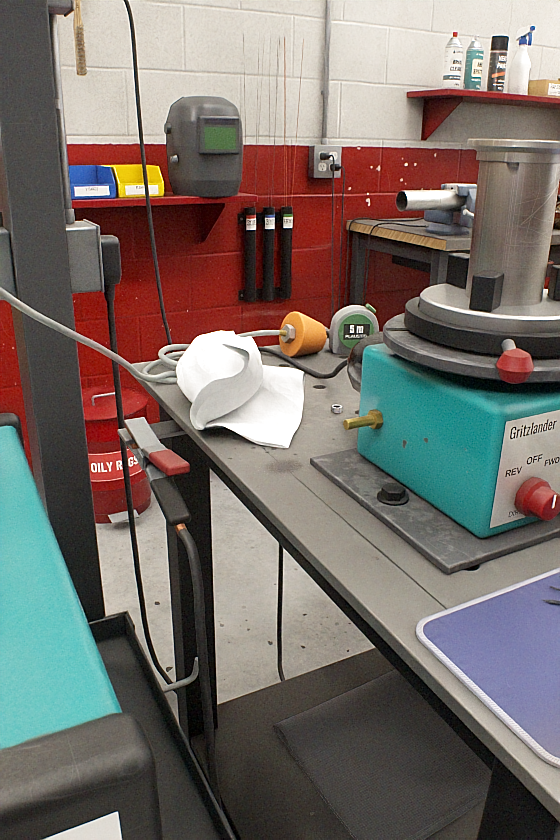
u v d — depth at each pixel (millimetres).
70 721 299
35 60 917
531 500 515
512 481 518
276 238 2533
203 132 1990
